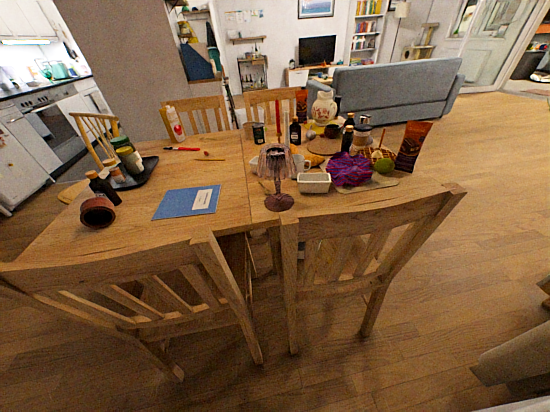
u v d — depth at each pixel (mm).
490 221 1540
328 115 1196
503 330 1000
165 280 828
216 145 1150
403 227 1550
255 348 858
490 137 2619
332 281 653
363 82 2640
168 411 857
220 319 699
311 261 523
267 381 910
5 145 1983
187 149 1116
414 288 1187
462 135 2718
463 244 1398
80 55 3311
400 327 1039
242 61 4812
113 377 958
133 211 735
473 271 1244
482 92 4232
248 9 4599
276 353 988
